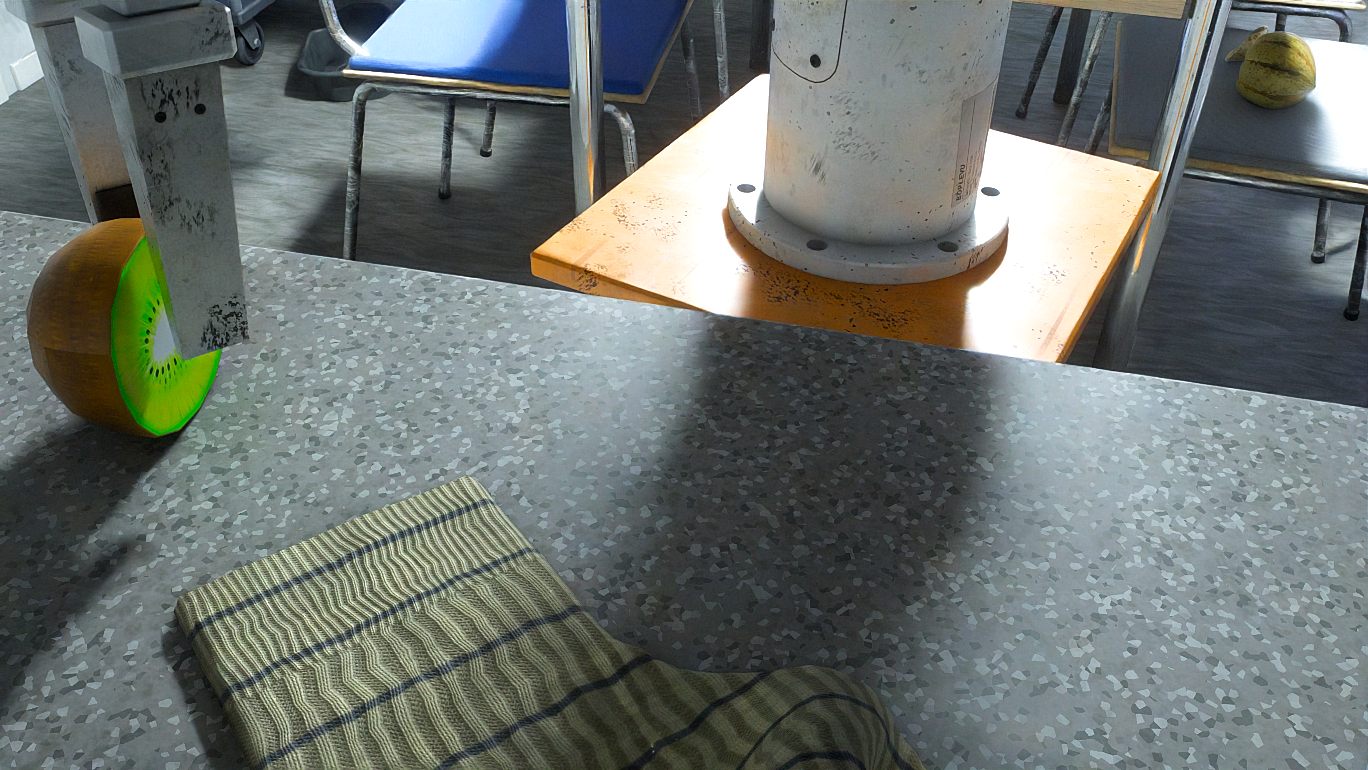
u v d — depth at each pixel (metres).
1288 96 1.484
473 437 0.324
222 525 0.297
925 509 0.306
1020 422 0.333
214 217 0.294
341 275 0.384
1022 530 0.300
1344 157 1.435
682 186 0.571
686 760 0.239
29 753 0.245
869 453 0.322
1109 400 0.341
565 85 1.576
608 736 0.246
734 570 0.288
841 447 0.324
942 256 0.508
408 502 0.298
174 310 0.299
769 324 0.367
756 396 0.340
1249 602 0.283
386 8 2.757
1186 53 1.246
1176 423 0.334
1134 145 1.472
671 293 0.501
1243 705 0.260
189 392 0.325
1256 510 0.307
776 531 0.299
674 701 0.251
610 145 2.412
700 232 0.539
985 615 0.279
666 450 0.322
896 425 0.331
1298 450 0.326
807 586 0.285
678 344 0.359
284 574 0.278
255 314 0.367
